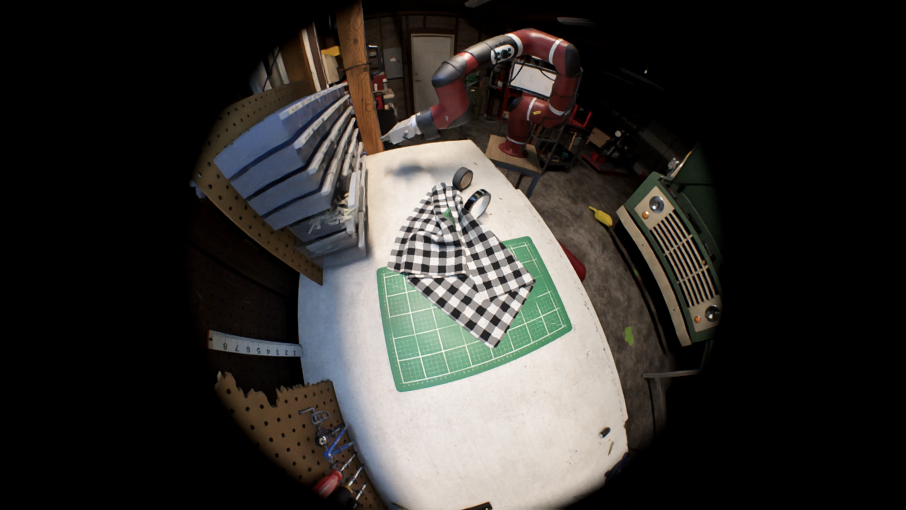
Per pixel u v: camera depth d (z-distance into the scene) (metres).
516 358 0.317
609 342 1.087
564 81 0.307
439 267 0.408
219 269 0.127
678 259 0.767
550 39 0.192
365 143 0.628
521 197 0.569
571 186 2.195
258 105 0.114
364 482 0.127
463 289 0.389
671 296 0.780
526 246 0.460
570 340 0.335
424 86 2.646
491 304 0.374
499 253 0.420
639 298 1.303
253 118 0.116
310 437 0.119
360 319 0.343
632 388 0.808
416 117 0.410
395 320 0.347
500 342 0.334
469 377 0.299
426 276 0.393
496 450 0.210
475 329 0.343
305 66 0.221
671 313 0.765
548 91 0.521
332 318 0.335
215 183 0.076
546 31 1.378
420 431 0.232
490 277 0.404
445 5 0.957
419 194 0.545
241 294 0.174
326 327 0.323
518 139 0.817
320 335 0.311
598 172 2.712
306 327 0.314
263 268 0.259
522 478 0.159
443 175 0.605
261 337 0.195
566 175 2.355
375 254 0.427
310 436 0.121
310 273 0.329
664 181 0.867
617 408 0.220
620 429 0.180
